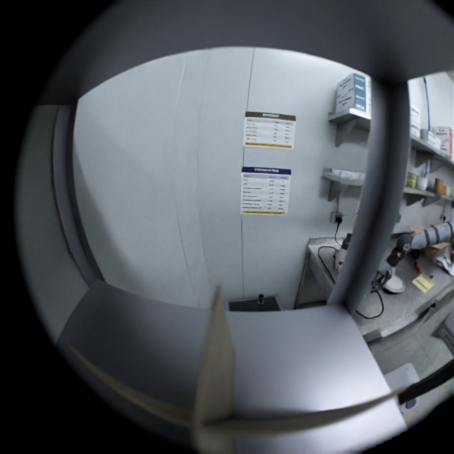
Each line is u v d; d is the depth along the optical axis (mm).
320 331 176
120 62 62
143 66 223
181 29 58
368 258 188
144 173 381
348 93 672
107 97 156
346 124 804
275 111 836
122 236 284
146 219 404
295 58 725
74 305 77
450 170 1144
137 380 51
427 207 1232
